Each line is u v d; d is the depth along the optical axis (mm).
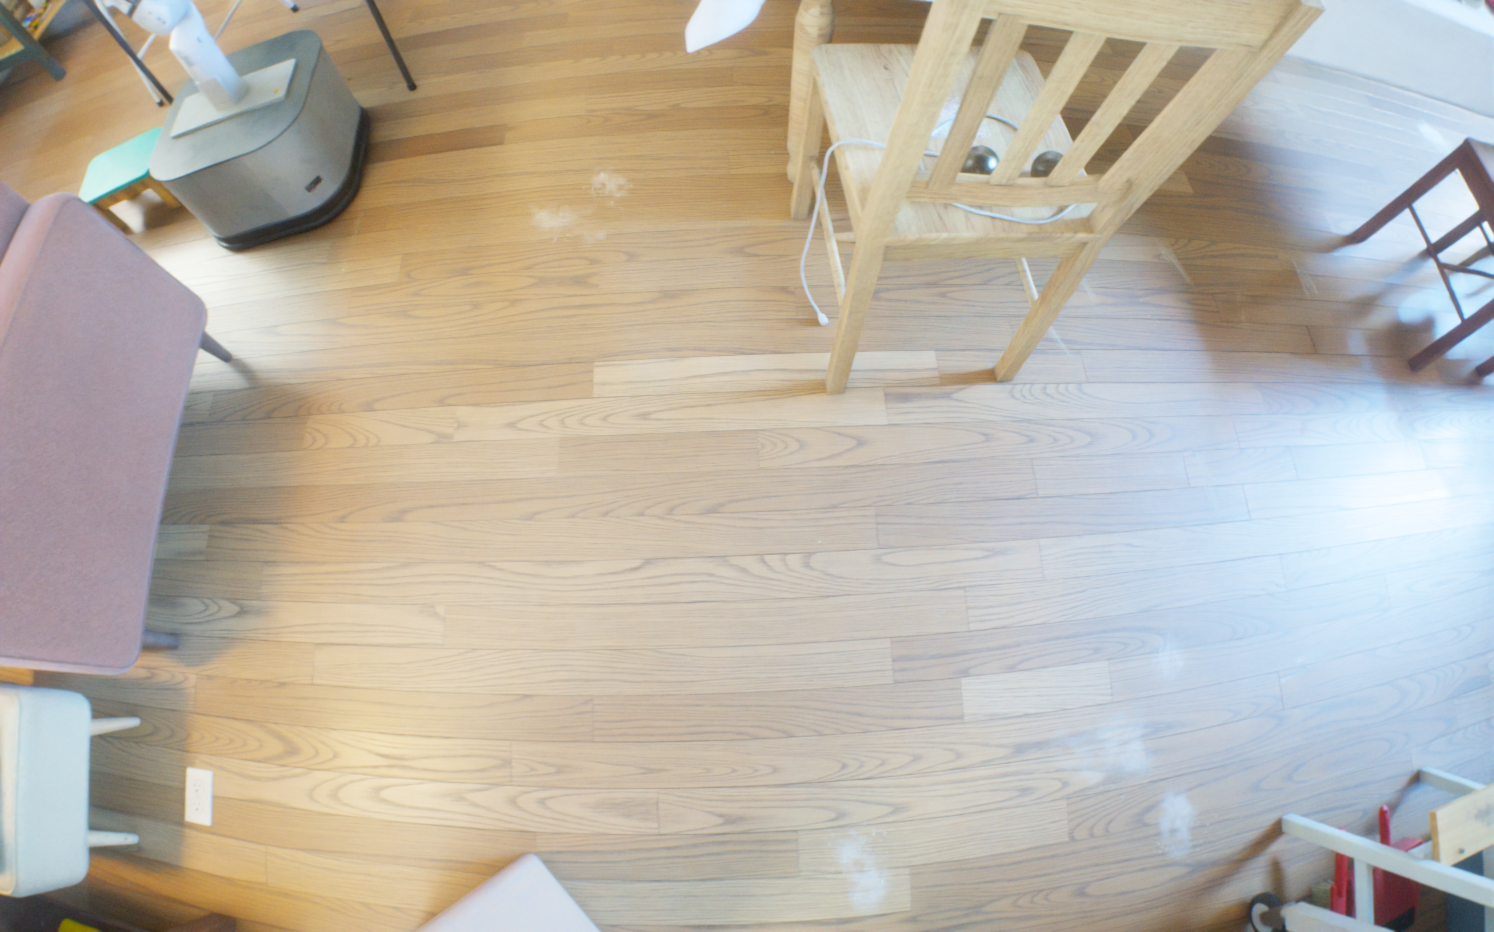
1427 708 1017
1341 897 855
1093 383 1292
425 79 1653
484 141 1551
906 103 632
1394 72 873
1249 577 1143
